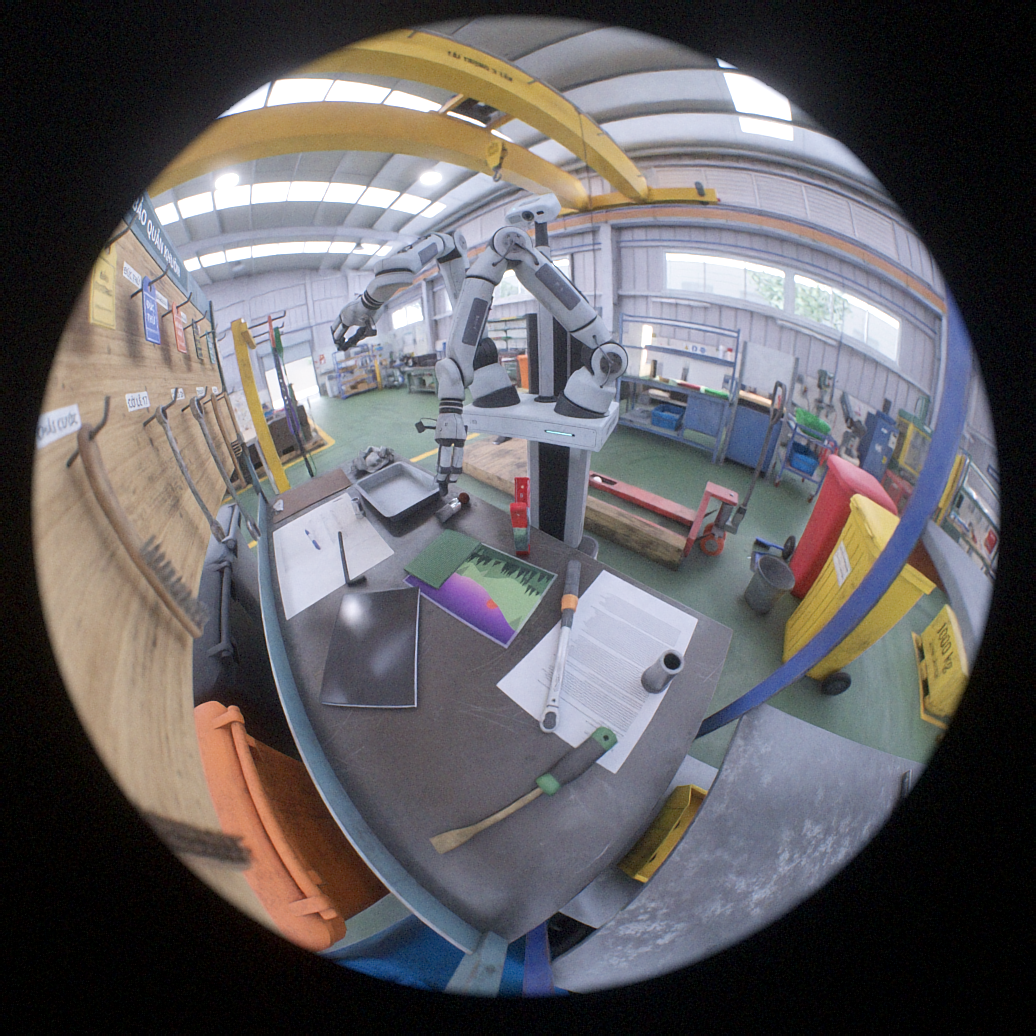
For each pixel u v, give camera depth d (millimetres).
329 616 434
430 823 174
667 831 215
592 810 187
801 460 1955
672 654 296
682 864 82
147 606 73
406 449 3437
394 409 5586
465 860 134
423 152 1469
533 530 632
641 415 3469
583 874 111
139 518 91
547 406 882
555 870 121
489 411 861
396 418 4877
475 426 911
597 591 478
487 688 342
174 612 93
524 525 480
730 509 1427
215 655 275
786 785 106
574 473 1160
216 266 3345
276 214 2831
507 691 337
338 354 10895
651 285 4334
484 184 4255
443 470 618
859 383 1987
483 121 1334
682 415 3095
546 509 1341
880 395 1628
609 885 165
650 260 3992
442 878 106
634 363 3032
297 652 359
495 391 882
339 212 4218
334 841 174
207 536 250
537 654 385
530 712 309
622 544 1762
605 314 5055
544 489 1284
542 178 2634
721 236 2644
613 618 427
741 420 2418
